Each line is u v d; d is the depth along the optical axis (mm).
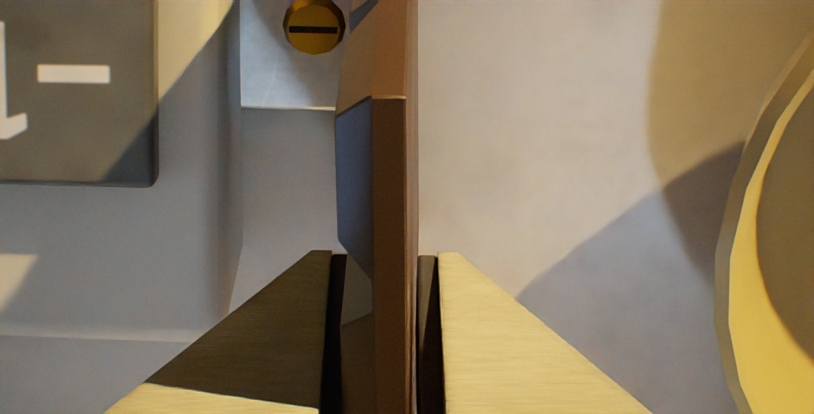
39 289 227
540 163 252
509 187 253
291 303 149
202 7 217
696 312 263
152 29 212
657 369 268
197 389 134
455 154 251
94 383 269
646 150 251
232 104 230
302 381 135
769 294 242
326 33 237
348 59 131
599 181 253
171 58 218
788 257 244
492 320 146
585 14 241
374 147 120
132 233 225
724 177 253
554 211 255
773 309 243
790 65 214
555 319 264
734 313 222
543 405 132
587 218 256
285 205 255
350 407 132
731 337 223
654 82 246
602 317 264
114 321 228
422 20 242
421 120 249
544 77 245
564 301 262
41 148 216
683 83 246
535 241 258
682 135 249
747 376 227
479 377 136
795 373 244
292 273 154
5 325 229
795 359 246
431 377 142
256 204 255
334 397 139
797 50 218
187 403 131
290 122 249
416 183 212
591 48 243
